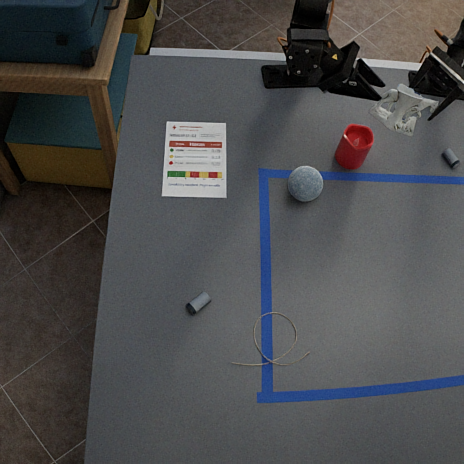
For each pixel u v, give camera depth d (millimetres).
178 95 1363
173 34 2497
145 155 1262
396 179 1239
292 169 1250
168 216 1177
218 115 1331
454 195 1217
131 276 1098
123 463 886
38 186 2037
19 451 1490
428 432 913
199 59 1432
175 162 1252
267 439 918
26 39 1275
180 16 2566
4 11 1193
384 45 2502
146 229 1159
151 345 1019
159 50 1452
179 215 1179
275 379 984
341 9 2633
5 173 1859
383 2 2682
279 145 1286
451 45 968
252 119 1326
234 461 893
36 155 1857
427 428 918
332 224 1173
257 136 1299
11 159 2070
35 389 1611
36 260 1869
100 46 1393
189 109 1339
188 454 900
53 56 1326
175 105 1345
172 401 957
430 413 935
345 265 1119
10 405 1574
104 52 1382
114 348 1012
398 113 1001
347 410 947
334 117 1336
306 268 1115
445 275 1104
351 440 913
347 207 1197
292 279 1101
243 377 986
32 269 1849
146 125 1310
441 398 952
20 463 1467
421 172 1252
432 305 1066
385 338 1028
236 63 1427
